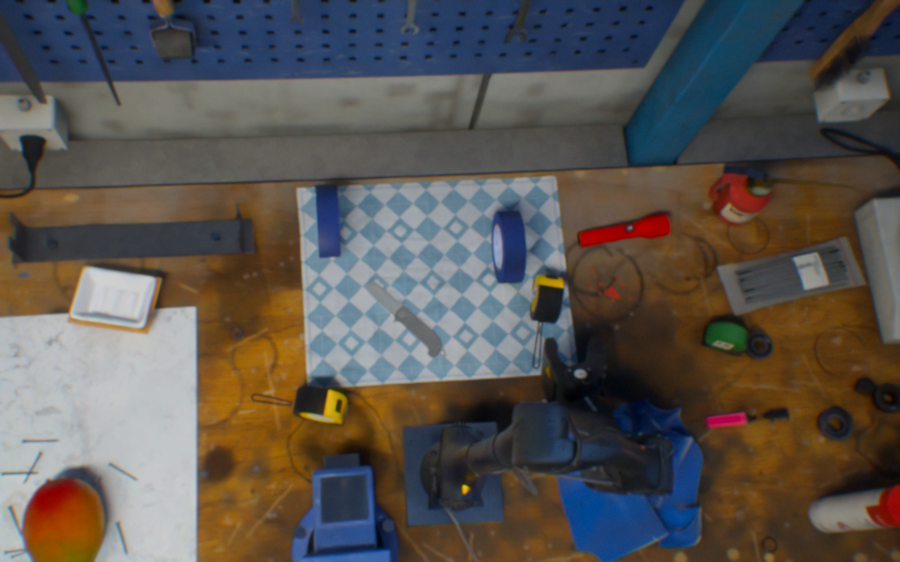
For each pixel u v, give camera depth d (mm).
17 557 1518
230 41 1409
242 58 1455
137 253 1665
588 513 1611
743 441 1670
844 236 1794
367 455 1607
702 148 1821
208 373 1623
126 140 1726
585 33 1465
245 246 1685
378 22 1389
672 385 1687
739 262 1763
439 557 1572
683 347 1708
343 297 1679
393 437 1619
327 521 1458
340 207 1725
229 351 1636
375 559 1401
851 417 1699
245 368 1631
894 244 1715
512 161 1781
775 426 1683
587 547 1596
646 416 1664
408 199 1741
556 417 1155
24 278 1642
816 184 1639
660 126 1651
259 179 1728
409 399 1640
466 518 1583
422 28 1413
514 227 1612
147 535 1541
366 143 1766
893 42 1585
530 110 1737
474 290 1701
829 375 1717
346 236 1710
